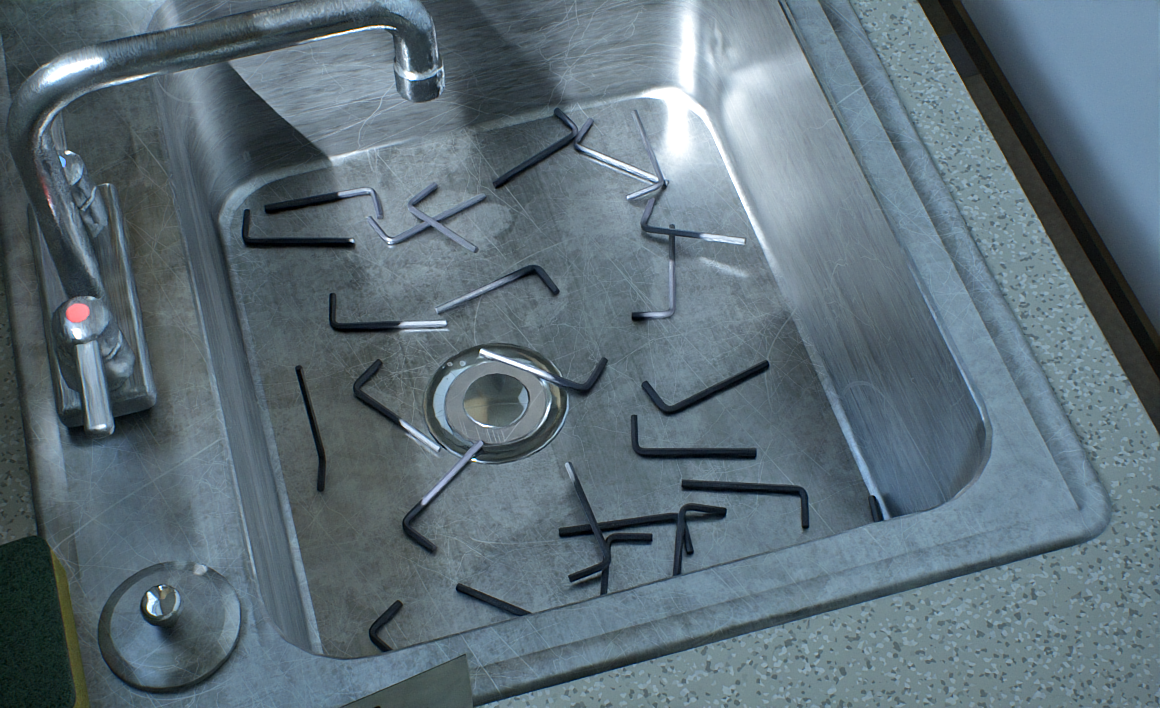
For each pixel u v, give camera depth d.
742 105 1.266
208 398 0.995
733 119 1.291
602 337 1.225
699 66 1.320
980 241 1.043
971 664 0.896
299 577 1.127
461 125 1.330
